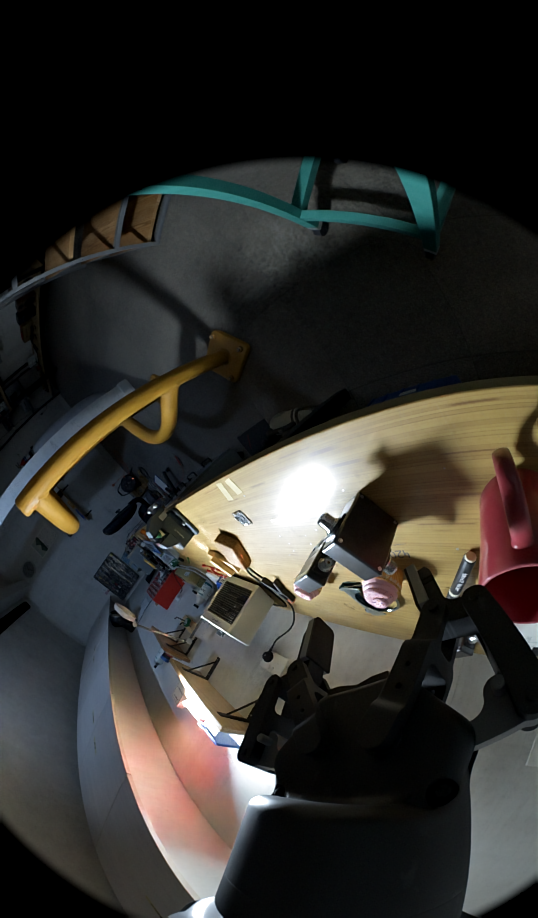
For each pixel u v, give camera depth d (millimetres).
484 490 150
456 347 409
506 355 321
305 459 236
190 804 424
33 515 1651
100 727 597
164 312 574
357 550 211
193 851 205
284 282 412
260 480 303
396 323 440
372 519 230
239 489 345
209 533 590
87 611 2348
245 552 565
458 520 197
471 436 127
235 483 337
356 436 184
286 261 324
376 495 231
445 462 159
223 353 724
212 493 398
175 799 410
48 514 428
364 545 215
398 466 188
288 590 662
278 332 622
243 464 301
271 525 394
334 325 532
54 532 1945
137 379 1060
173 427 855
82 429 416
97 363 956
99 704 739
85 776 398
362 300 409
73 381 1224
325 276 360
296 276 381
